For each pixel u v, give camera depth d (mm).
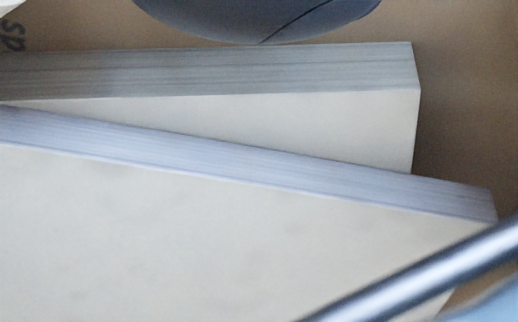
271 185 349
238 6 258
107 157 338
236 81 348
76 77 350
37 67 354
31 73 352
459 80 373
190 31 279
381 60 353
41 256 371
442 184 371
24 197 349
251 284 385
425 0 348
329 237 366
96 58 357
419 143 395
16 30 353
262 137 357
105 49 360
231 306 394
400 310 50
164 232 363
